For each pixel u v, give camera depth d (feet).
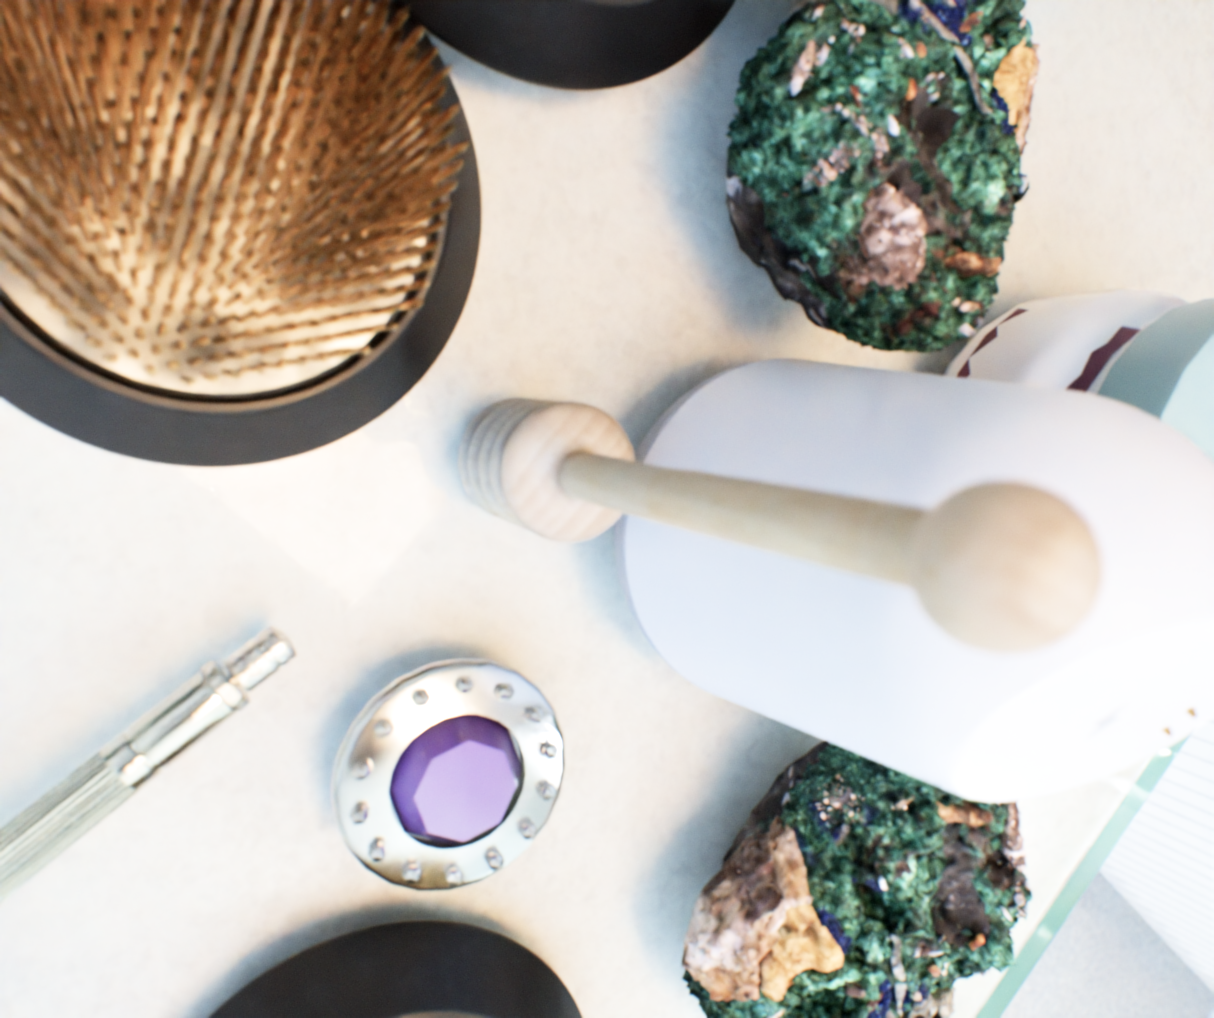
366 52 0.390
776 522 0.295
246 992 0.509
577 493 0.438
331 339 0.380
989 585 0.213
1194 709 0.384
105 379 0.415
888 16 0.486
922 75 0.488
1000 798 0.405
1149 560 0.329
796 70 0.473
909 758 0.386
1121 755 0.403
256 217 0.378
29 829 0.445
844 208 0.475
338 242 0.378
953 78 0.496
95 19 0.359
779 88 0.474
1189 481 0.347
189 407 0.429
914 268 0.473
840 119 0.460
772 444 0.445
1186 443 0.367
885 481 0.379
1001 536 0.214
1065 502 0.221
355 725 0.500
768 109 0.482
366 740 0.500
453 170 0.396
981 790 0.393
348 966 0.518
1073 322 0.585
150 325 0.422
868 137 0.461
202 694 0.466
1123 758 0.406
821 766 0.576
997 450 0.356
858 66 0.461
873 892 0.564
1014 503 0.217
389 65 0.386
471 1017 0.521
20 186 0.344
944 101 0.488
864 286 0.487
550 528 0.462
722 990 0.563
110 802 0.456
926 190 0.474
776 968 0.548
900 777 0.543
